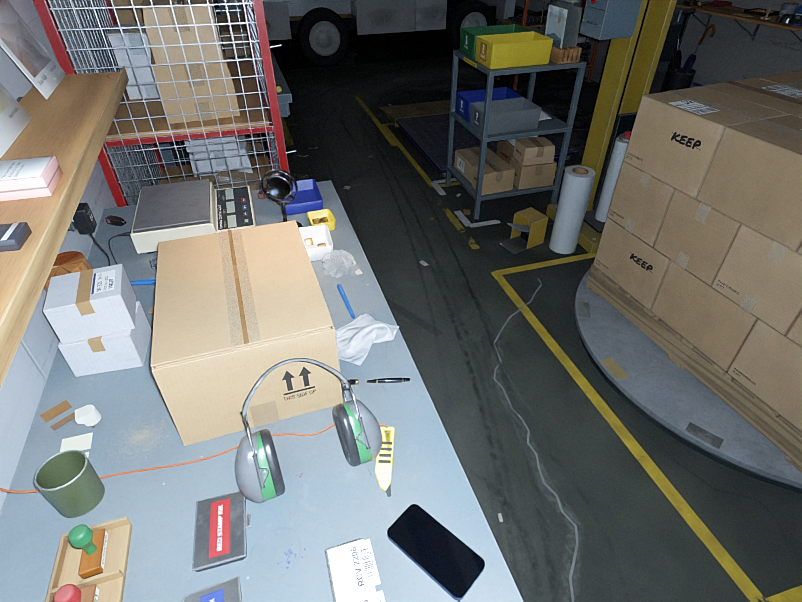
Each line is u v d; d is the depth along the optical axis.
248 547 0.784
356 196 3.689
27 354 1.008
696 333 2.085
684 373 2.181
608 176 2.976
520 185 3.392
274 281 0.981
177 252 1.064
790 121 1.804
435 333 2.504
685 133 1.929
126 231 1.540
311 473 0.884
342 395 1.023
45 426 0.969
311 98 5.544
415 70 6.457
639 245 2.265
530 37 3.062
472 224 3.359
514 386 2.227
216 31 1.601
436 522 0.802
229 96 1.724
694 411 2.019
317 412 0.989
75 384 1.052
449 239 3.210
